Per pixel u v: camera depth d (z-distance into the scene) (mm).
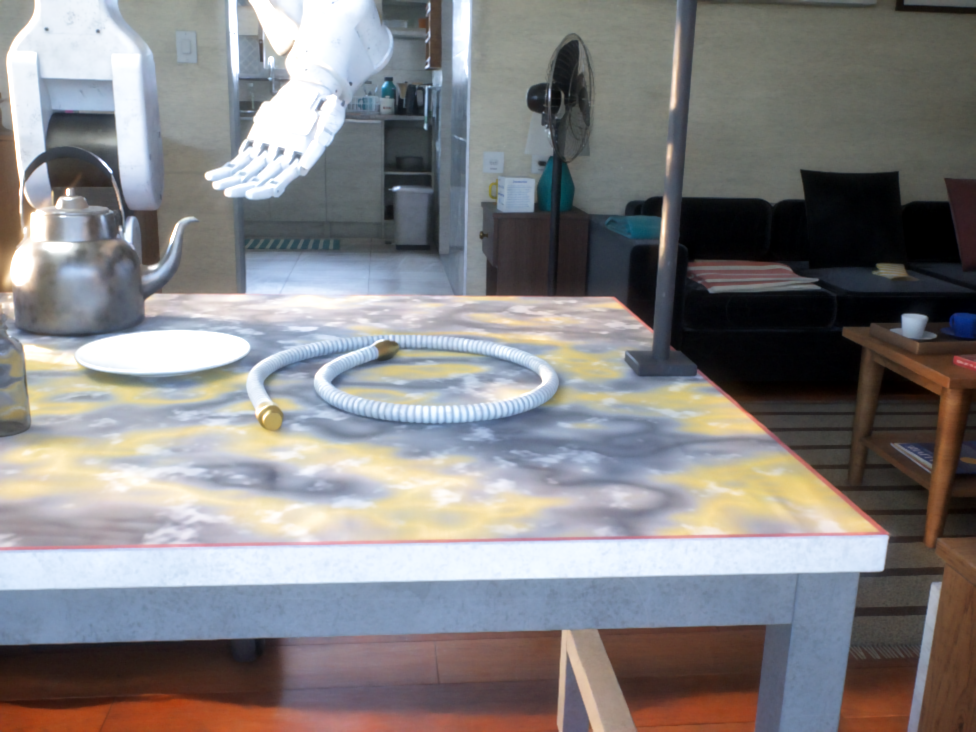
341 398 823
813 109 4054
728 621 630
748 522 626
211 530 593
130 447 730
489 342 1022
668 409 859
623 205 4077
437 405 852
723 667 1742
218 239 3940
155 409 821
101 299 1058
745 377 3320
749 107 4024
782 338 3296
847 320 3293
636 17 3881
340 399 823
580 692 1474
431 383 919
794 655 642
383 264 5999
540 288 3705
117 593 585
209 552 573
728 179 4095
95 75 1504
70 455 711
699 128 4025
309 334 1099
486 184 3994
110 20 1483
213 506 628
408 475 690
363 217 7061
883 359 2444
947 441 2164
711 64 3961
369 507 633
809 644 641
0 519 601
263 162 1014
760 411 3227
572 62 3181
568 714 1482
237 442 747
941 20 4011
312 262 6002
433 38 6153
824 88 4035
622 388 920
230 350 977
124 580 572
